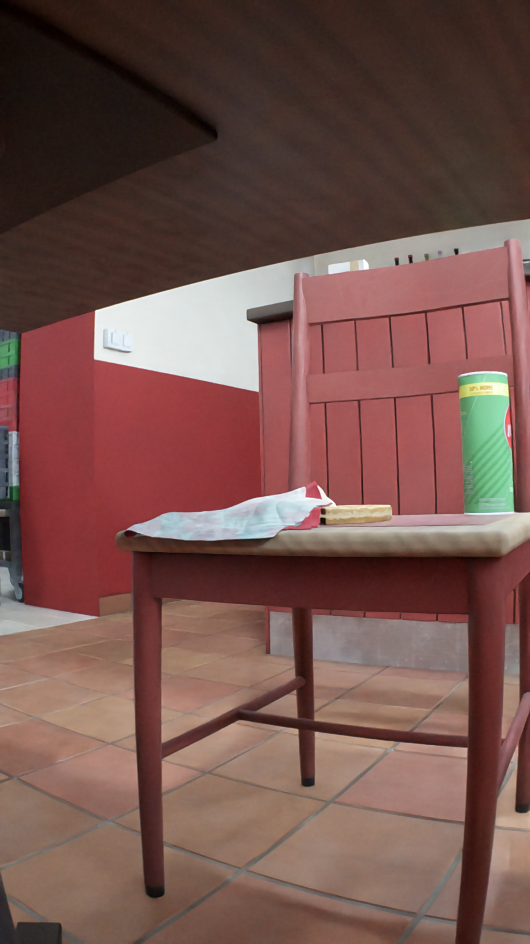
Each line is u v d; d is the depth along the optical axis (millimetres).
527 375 844
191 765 1126
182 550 648
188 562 666
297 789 1012
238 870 752
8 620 2565
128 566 2863
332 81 315
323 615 1921
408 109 341
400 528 586
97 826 868
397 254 4134
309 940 584
